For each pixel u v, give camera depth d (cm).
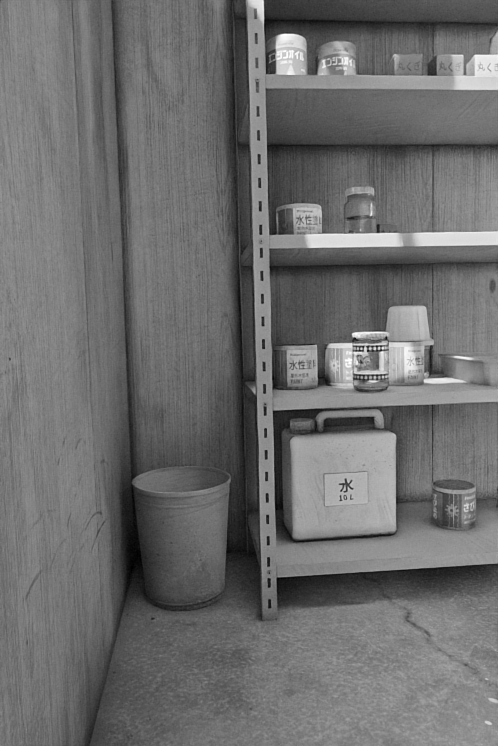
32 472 68.4
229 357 168.4
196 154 162.9
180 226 164.2
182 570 136.6
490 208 171.4
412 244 128.9
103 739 96.1
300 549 141.3
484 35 167.0
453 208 170.4
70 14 99.9
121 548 141.5
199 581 138.2
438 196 169.7
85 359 103.3
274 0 150.6
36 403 71.1
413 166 168.4
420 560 135.3
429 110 139.1
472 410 176.1
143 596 146.5
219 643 124.0
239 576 156.6
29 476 67.2
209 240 165.2
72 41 100.9
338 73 138.9
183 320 166.4
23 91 69.9
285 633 127.4
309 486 143.7
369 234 127.9
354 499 145.1
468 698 104.0
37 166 75.2
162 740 95.5
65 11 95.8
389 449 145.7
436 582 149.9
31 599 66.3
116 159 156.0
